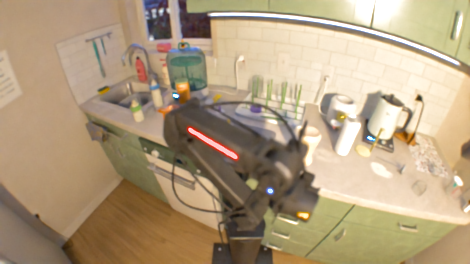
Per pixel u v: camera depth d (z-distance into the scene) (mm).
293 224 812
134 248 1137
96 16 1015
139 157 1091
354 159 671
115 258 1044
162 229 1295
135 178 1391
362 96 875
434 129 738
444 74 574
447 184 493
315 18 565
